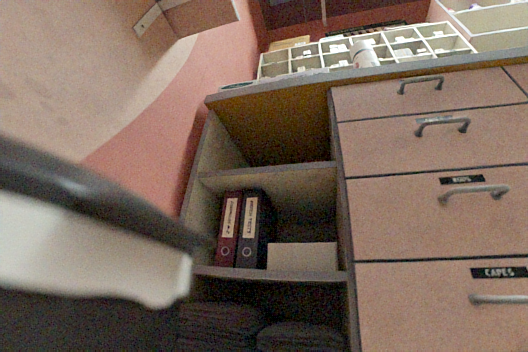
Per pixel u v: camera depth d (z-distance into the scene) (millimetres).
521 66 458
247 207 571
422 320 287
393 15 1532
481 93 452
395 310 304
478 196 349
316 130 779
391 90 532
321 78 601
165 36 548
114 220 82
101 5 366
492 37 945
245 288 818
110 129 382
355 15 1669
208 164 664
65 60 305
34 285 56
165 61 546
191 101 661
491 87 453
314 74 653
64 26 303
